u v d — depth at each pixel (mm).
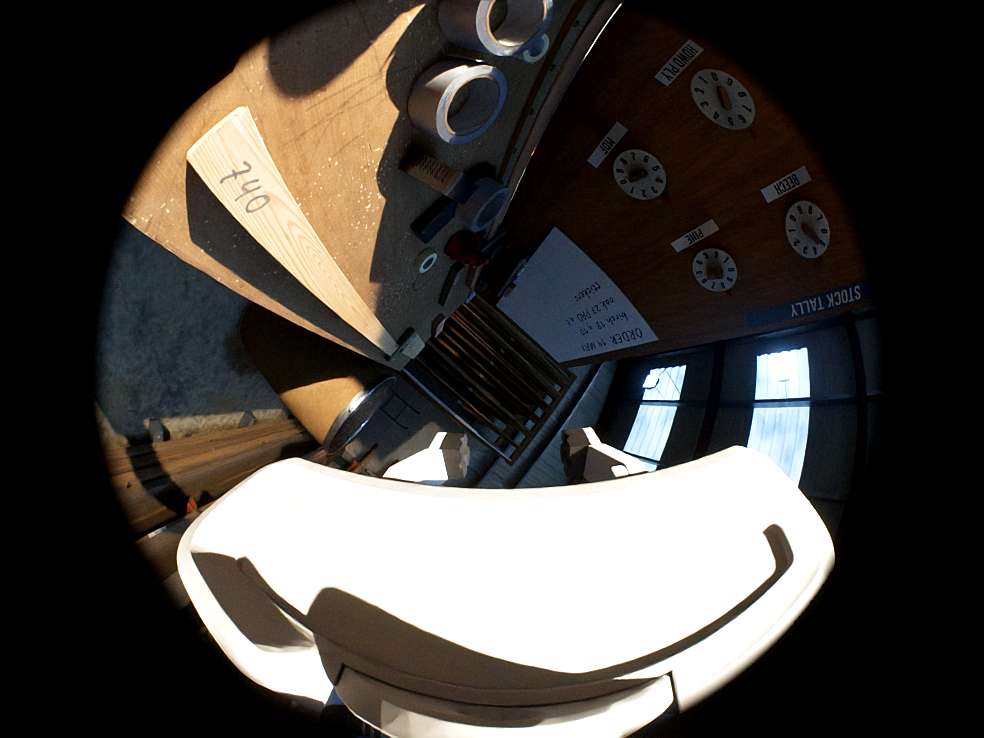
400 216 286
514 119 237
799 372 1036
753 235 180
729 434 1997
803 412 837
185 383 435
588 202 437
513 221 661
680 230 322
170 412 328
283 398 808
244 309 713
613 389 4882
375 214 238
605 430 4704
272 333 763
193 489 348
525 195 538
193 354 459
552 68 119
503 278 999
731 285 295
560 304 870
